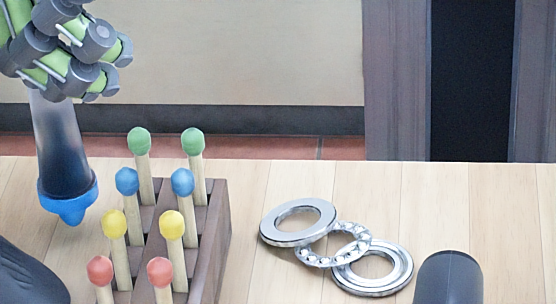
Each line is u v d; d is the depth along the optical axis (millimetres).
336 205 839
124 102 2238
